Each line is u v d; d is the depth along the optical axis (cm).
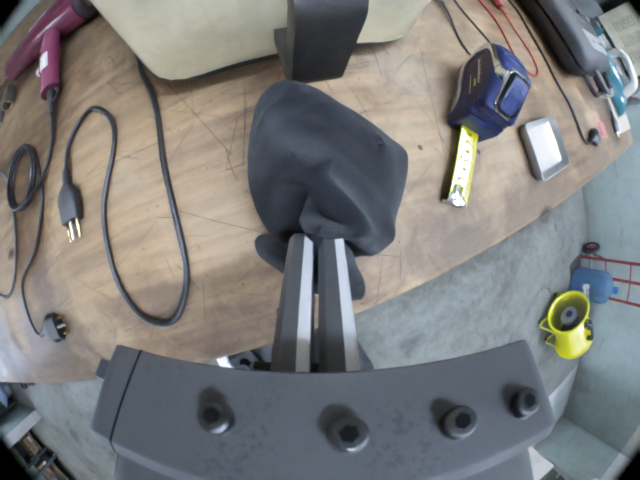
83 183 17.5
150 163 18.7
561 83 25.7
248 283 20.3
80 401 91.0
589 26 17.1
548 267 132.2
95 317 18.1
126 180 18.4
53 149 16.3
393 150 15.7
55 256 17.0
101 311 18.3
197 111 19.1
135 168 18.5
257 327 20.6
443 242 22.5
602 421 89.7
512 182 23.6
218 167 19.6
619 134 31.3
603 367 114.8
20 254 15.6
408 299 116.5
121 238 18.5
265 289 20.5
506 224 23.6
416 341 118.4
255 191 13.4
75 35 14.8
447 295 119.5
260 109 13.0
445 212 22.4
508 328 128.3
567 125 25.7
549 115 24.8
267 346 89.4
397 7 13.3
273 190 11.9
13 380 13.6
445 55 22.0
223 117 19.4
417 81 21.6
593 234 135.3
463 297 121.1
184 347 19.7
